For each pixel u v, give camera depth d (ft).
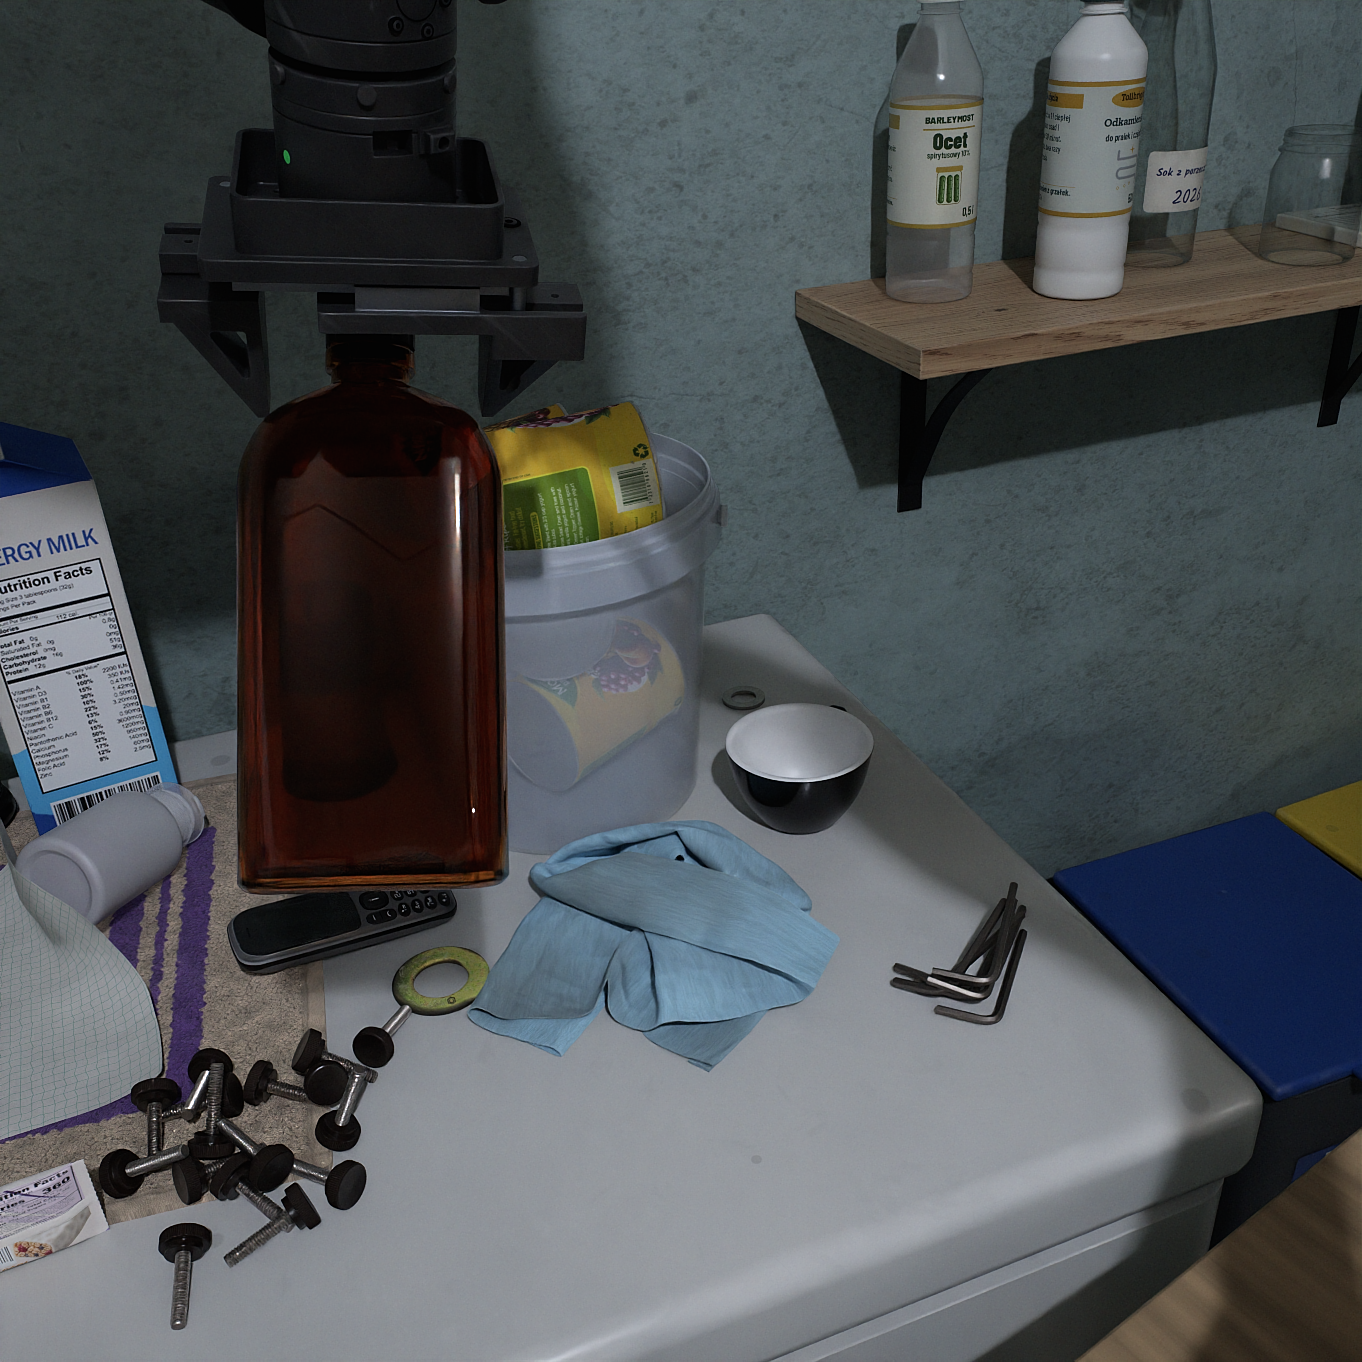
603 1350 1.711
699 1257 1.806
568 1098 2.063
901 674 4.223
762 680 3.171
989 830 2.622
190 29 2.755
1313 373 4.295
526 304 1.487
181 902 2.511
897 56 3.329
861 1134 1.976
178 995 2.287
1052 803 4.742
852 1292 1.835
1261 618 4.714
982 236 3.639
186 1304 1.762
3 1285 1.818
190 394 3.072
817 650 4.059
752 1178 1.916
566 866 2.459
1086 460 4.114
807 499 3.807
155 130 2.813
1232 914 4.458
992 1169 1.910
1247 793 5.118
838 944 2.344
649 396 3.490
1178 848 4.782
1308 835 4.844
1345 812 4.923
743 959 2.244
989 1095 2.030
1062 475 4.105
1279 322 4.151
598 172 3.187
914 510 3.960
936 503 3.978
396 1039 2.191
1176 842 4.813
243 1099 2.060
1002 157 3.556
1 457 2.286
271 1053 2.157
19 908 2.491
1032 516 4.134
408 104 1.323
